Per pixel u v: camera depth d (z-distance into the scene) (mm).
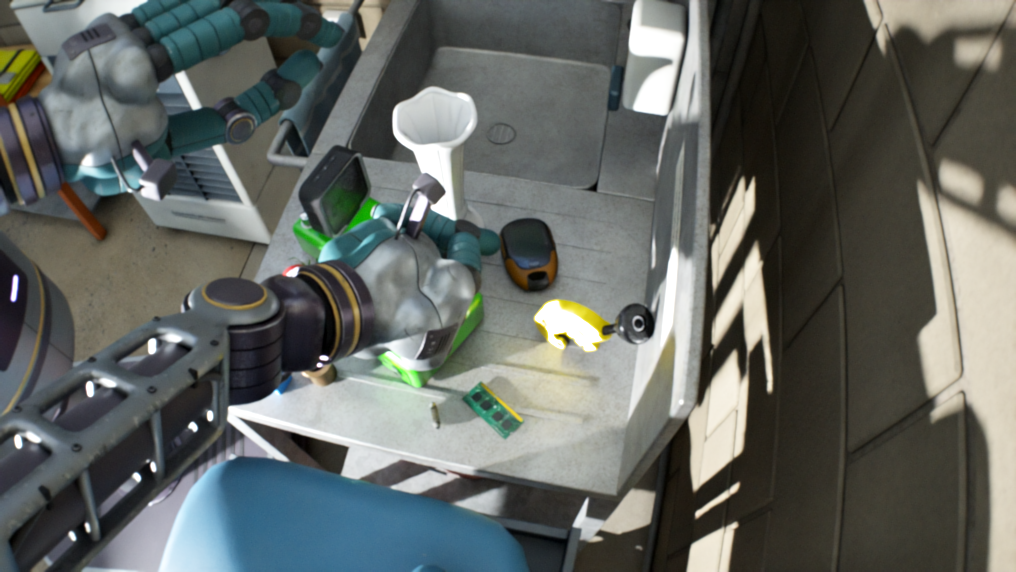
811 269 717
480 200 850
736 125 1295
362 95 964
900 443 417
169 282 1839
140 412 312
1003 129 319
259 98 552
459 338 735
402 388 728
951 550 306
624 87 735
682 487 1231
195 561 400
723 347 1136
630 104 747
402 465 1286
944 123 411
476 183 867
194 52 424
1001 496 271
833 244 651
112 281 1854
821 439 586
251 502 425
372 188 872
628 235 815
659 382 507
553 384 724
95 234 1909
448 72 1207
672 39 647
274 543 404
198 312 415
